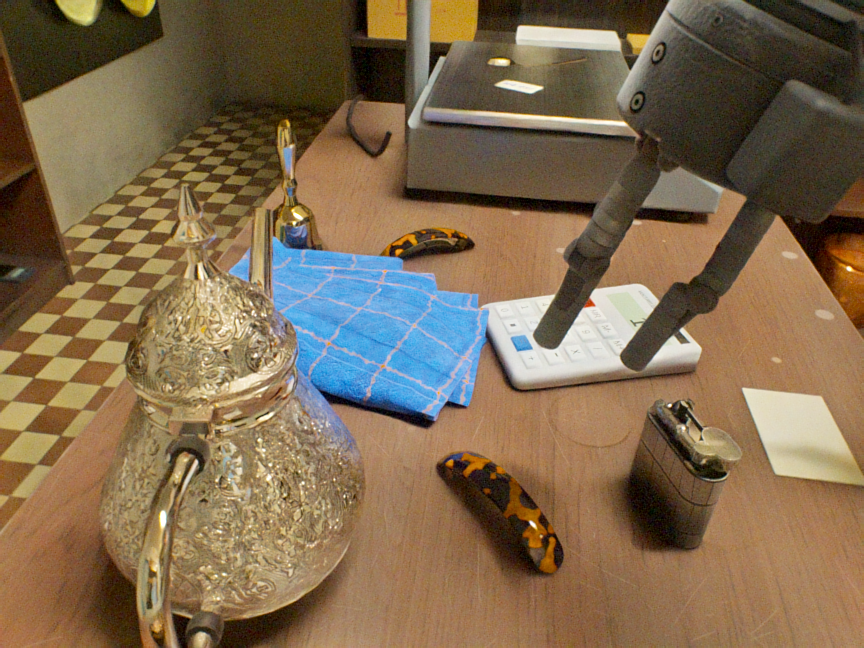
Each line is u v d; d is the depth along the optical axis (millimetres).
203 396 263
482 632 335
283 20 3754
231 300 269
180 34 3371
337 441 323
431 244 644
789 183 221
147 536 219
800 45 218
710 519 398
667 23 249
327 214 717
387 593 351
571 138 692
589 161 702
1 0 2176
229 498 280
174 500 228
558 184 720
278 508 289
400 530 384
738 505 407
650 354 323
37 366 1948
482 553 373
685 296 303
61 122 2547
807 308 593
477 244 672
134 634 329
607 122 669
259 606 301
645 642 334
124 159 2993
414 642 330
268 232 396
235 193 2969
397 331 489
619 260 654
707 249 679
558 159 705
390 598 349
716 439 356
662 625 341
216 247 2562
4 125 2006
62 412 1794
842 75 221
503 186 730
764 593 358
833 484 424
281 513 290
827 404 487
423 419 461
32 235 2213
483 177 727
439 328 508
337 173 809
